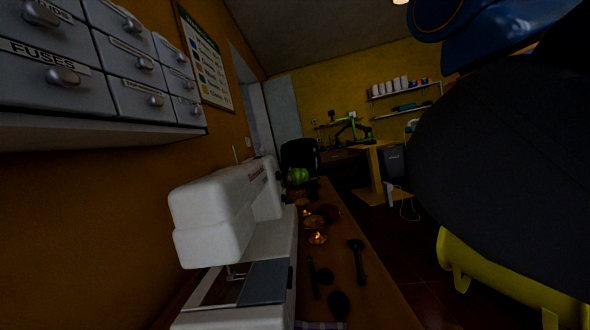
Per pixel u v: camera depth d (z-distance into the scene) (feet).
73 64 0.613
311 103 9.627
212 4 3.568
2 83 0.458
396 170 8.509
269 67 8.604
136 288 1.116
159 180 1.452
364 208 6.326
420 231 4.449
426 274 3.246
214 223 0.711
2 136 0.549
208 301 0.850
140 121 0.936
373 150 6.996
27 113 0.525
